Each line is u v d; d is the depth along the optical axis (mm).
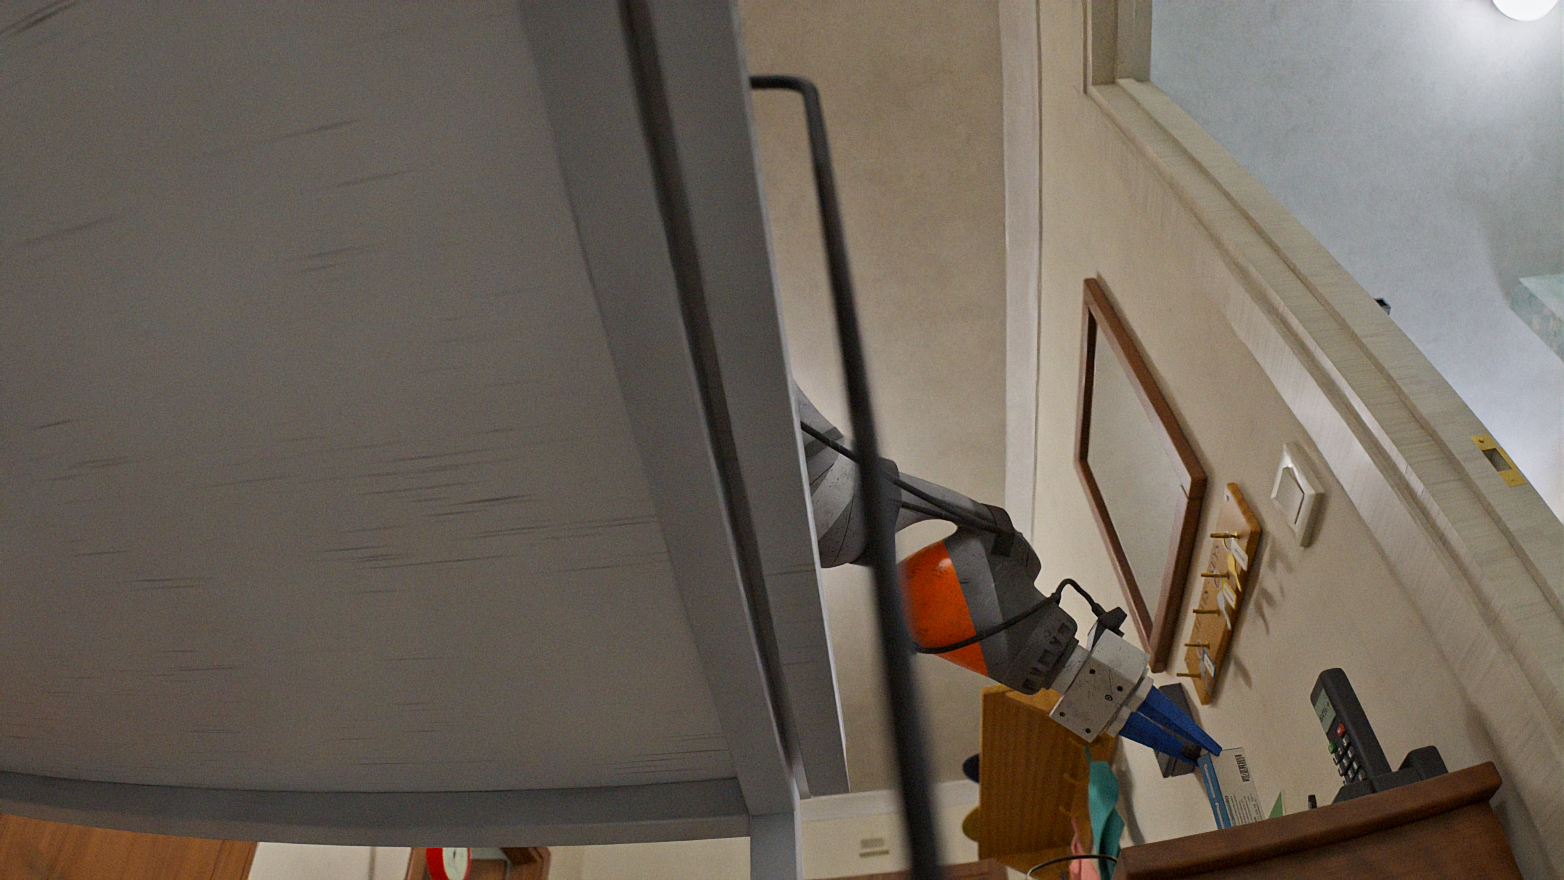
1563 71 1848
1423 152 2009
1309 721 979
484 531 526
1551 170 2023
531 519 521
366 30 350
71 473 491
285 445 483
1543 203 2085
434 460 492
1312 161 2033
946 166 2042
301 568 543
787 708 640
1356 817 601
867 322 2291
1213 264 1103
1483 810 592
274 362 449
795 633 550
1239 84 1919
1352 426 819
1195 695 1382
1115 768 1935
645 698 629
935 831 128
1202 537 1299
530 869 3138
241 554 535
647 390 425
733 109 355
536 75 367
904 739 141
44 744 693
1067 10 1572
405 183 394
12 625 585
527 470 498
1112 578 1833
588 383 464
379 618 573
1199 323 1214
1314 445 924
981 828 2407
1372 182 2064
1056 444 2218
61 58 339
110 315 425
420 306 433
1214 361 1179
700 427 440
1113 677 896
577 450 491
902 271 2205
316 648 593
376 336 442
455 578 550
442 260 418
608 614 573
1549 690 547
